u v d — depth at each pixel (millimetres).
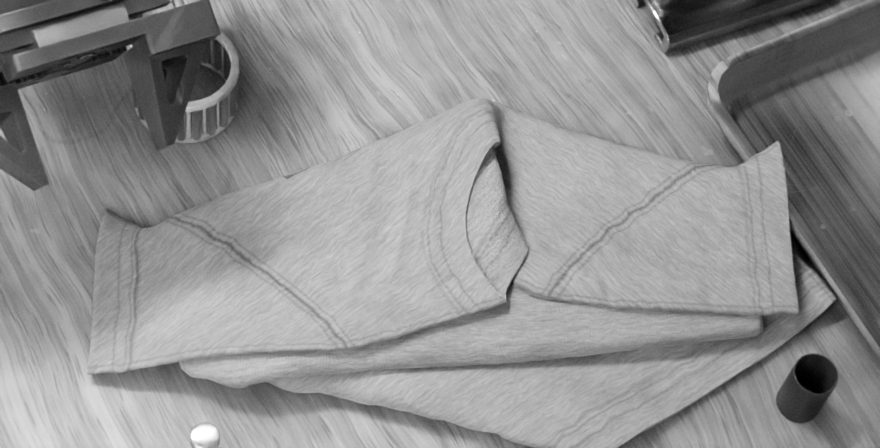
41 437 849
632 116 966
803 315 911
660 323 886
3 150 792
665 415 877
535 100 965
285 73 958
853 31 986
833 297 910
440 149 910
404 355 860
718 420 886
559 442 858
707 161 957
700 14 984
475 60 973
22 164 795
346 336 854
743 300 893
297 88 954
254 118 943
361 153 913
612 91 972
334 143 940
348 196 901
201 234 887
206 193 919
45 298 883
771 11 995
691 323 888
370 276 883
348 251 890
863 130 974
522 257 890
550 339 874
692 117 969
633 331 884
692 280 897
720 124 958
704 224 910
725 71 951
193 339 857
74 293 885
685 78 981
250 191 898
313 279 881
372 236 895
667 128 964
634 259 899
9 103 794
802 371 887
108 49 804
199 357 851
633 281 892
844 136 971
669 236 908
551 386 874
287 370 851
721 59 989
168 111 814
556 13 993
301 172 907
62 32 782
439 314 865
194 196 917
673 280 894
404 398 859
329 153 937
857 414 895
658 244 905
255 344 851
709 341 900
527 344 872
